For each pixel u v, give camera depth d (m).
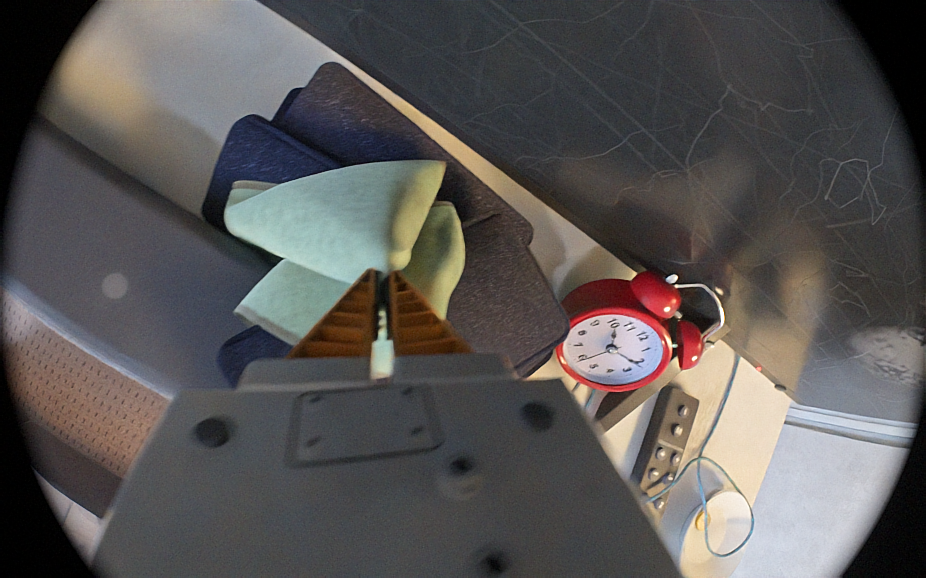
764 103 0.130
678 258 0.253
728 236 0.207
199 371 0.198
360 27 0.202
